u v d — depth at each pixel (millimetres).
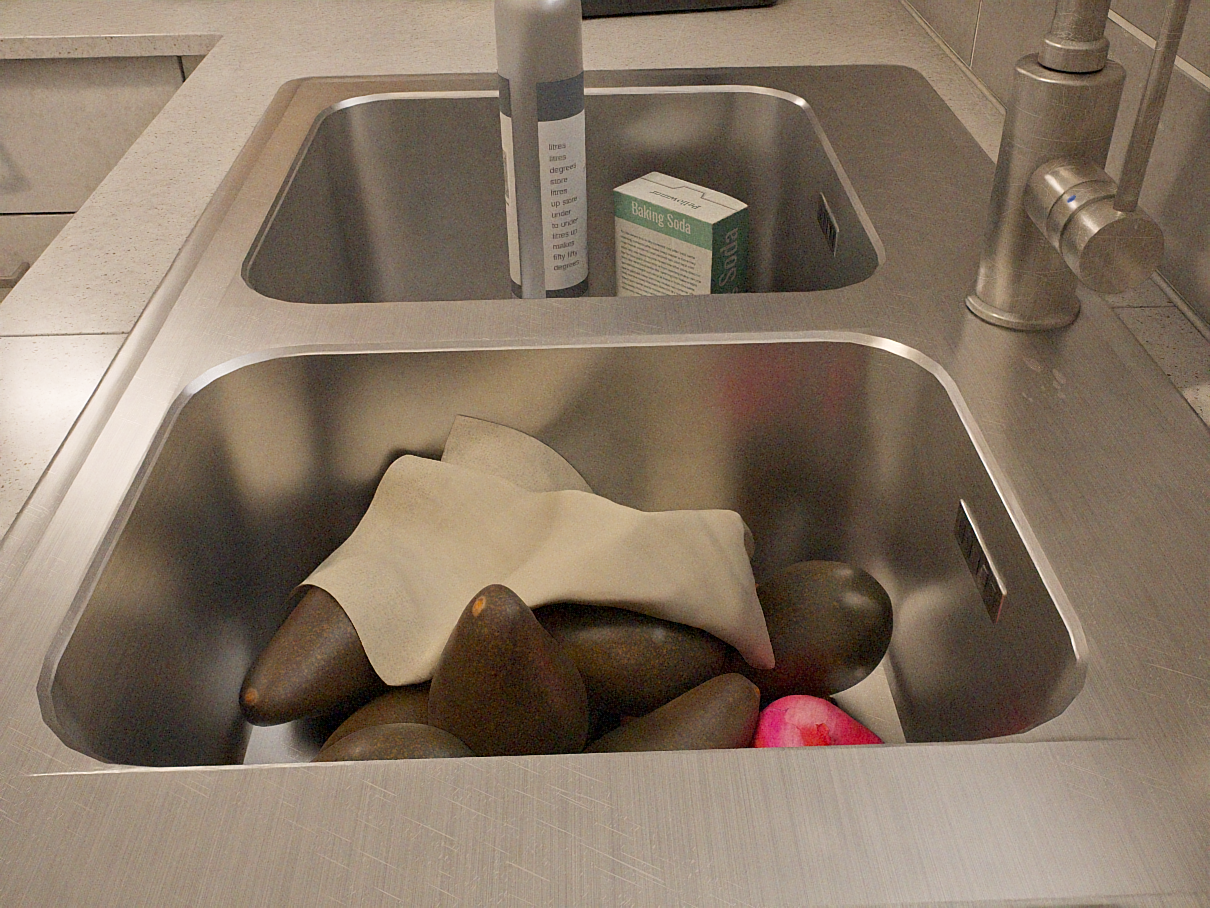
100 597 452
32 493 490
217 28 1076
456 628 462
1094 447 509
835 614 555
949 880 335
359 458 622
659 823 352
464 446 617
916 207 721
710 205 861
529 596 511
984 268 599
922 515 584
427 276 988
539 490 609
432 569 571
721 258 862
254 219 718
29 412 547
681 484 636
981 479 509
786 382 607
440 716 481
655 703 525
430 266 983
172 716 509
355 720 516
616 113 923
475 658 455
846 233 749
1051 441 514
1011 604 473
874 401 604
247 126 861
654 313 614
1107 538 459
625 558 512
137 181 777
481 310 619
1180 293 619
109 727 450
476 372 599
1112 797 358
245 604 612
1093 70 535
